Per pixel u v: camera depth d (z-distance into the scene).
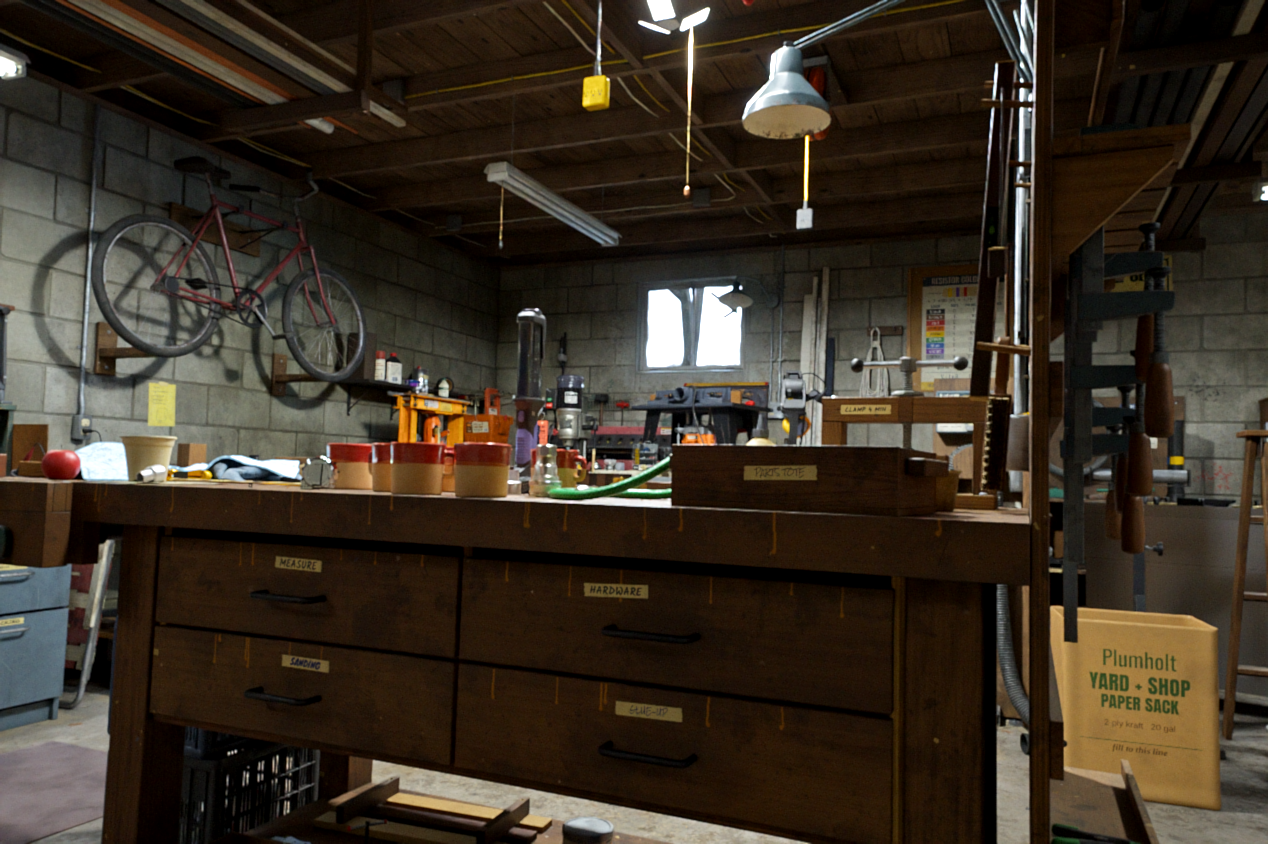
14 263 3.683
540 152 4.897
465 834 1.864
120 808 1.630
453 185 5.364
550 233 6.489
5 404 3.398
